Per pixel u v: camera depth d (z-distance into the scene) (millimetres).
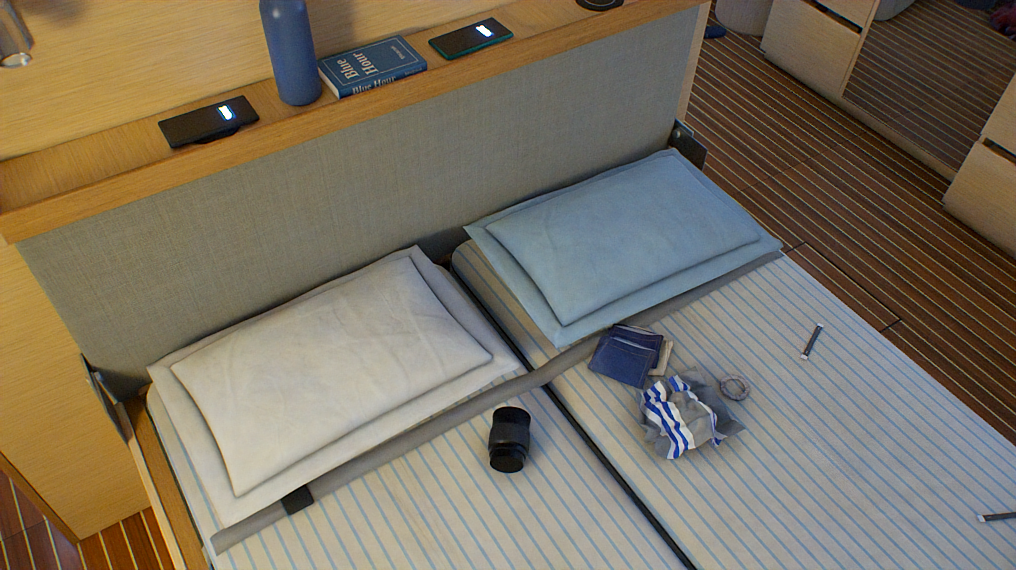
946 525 1400
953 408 1566
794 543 1370
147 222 1415
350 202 1651
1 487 2029
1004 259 2631
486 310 1732
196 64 1311
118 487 1890
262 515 1381
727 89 3240
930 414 1551
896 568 1345
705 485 1440
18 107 1202
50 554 1917
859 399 1572
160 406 1537
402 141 1619
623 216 1725
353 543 1358
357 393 1432
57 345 1526
